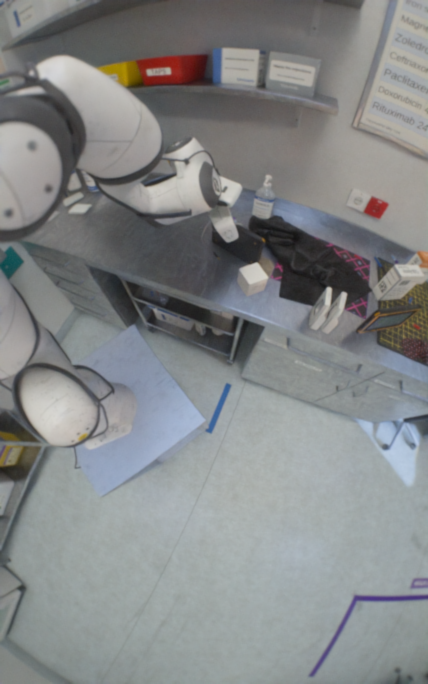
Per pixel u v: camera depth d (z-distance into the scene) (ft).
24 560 2.795
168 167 3.264
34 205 0.379
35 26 0.968
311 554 3.156
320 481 3.889
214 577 3.017
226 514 3.662
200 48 1.584
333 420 4.478
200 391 4.843
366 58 1.132
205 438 4.384
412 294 2.469
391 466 3.875
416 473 3.708
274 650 2.029
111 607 2.542
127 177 0.810
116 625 2.317
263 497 3.805
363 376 2.526
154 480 3.970
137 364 2.262
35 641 1.678
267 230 2.654
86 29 1.426
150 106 2.398
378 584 2.565
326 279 2.496
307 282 2.496
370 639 1.804
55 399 0.889
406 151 1.705
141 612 2.547
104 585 2.797
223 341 4.660
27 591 2.400
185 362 5.147
